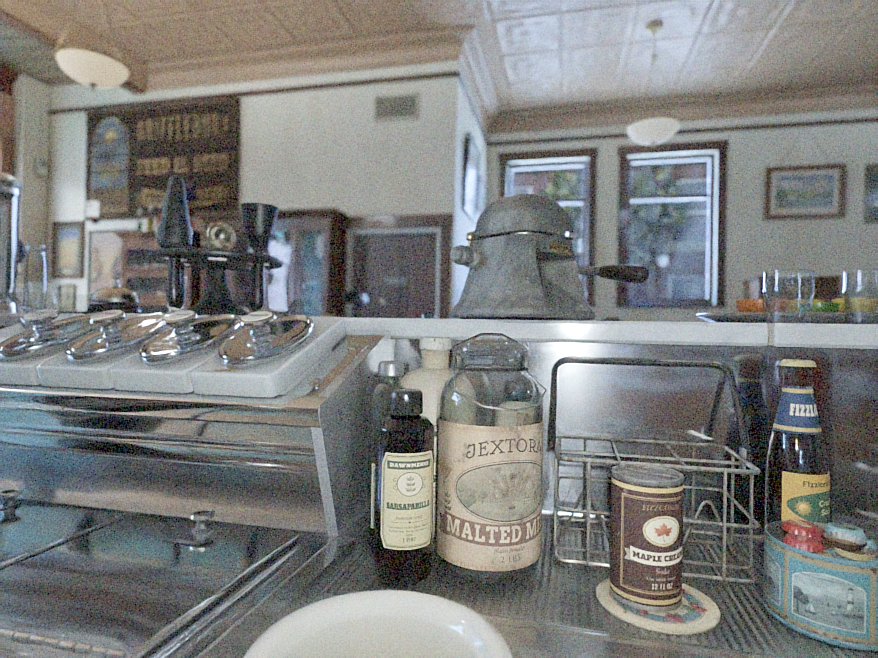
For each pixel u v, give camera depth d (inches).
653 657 16.95
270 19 186.05
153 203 224.55
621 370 28.94
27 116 230.21
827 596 17.80
